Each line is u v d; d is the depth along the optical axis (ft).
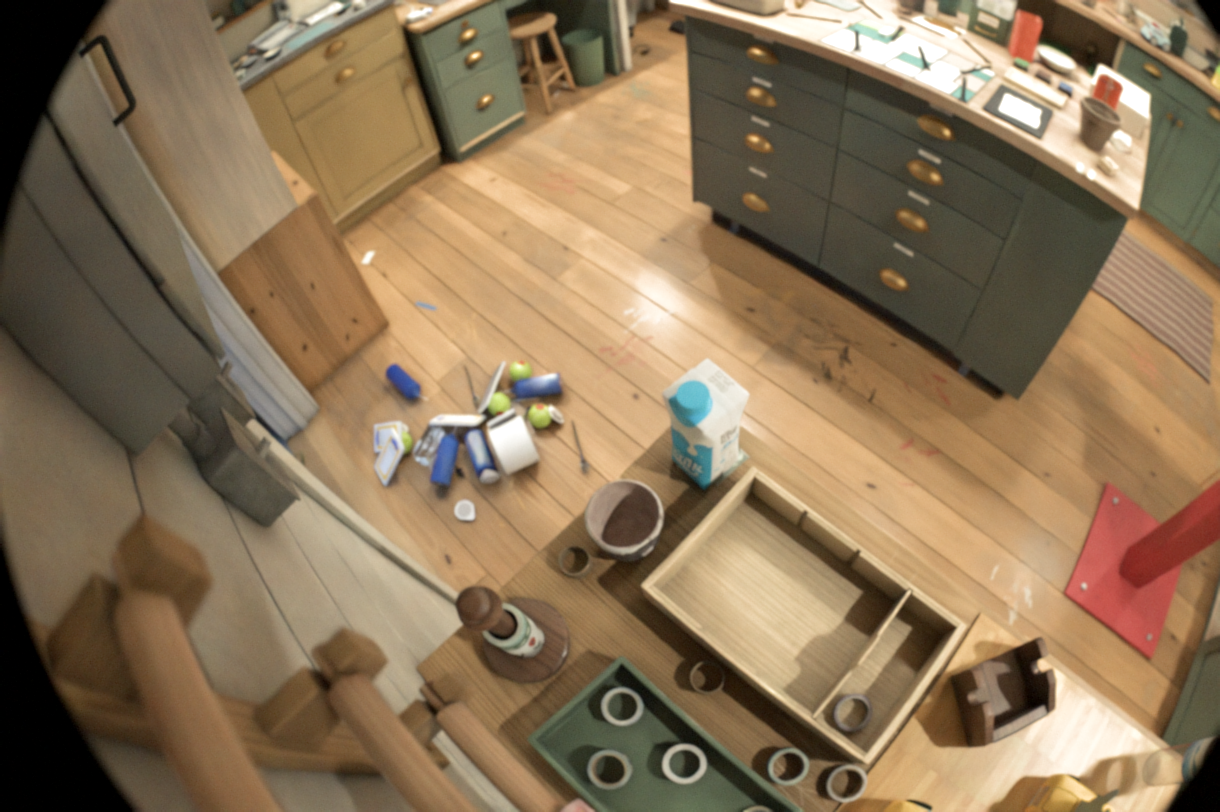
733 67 5.003
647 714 1.690
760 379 5.820
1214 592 3.866
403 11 6.762
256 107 5.459
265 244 4.737
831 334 6.062
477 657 1.835
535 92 9.351
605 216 7.294
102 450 0.763
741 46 4.750
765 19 4.365
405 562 3.395
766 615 1.847
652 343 6.148
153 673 0.298
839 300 6.307
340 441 5.760
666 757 1.567
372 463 5.592
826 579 1.894
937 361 5.786
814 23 4.312
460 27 6.707
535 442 5.612
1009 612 4.298
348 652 0.677
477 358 6.212
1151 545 3.842
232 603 0.935
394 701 1.359
